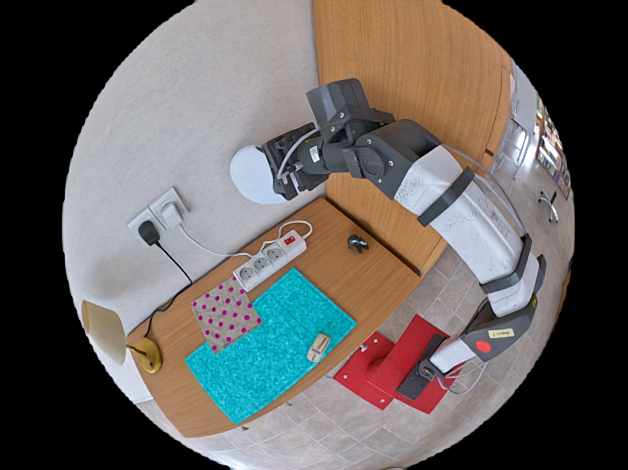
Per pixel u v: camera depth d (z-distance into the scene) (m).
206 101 0.334
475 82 0.198
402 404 0.854
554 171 1.863
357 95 0.218
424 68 0.253
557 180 1.848
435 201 0.178
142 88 0.214
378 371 0.474
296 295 0.548
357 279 0.569
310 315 0.514
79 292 0.230
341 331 0.485
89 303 0.217
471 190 0.167
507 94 0.160
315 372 0.430
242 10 0.222
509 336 0.132
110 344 0.224
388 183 0.213
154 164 0.332
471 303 1.169
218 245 0.586
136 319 0.473
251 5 0.220
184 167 0.388
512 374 0.689
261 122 0.452
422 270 0.568
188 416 0.315
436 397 0.392
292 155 0.317
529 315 0.105
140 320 0.489
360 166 0.219
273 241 0.652
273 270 0.582
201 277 0.606
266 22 0.279
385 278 0.564
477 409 0.634
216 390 0.388
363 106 0.226
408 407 0.833
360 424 0.807
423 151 0.203
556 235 1.323
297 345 0.469
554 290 0.948
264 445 0.705
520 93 1.057
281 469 0.535
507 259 0.139
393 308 0.512
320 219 0.698
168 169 0.363
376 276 0.570
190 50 0.232
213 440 0.653
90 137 0.161
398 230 0.562
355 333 0.483
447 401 0.791
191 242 0.511
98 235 0.282
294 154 0.319
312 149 0.295
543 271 0.126
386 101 0.360
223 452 0.576
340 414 0.863
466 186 0.165
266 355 0.455
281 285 0.567
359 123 0.227
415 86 0.291
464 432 0.493
